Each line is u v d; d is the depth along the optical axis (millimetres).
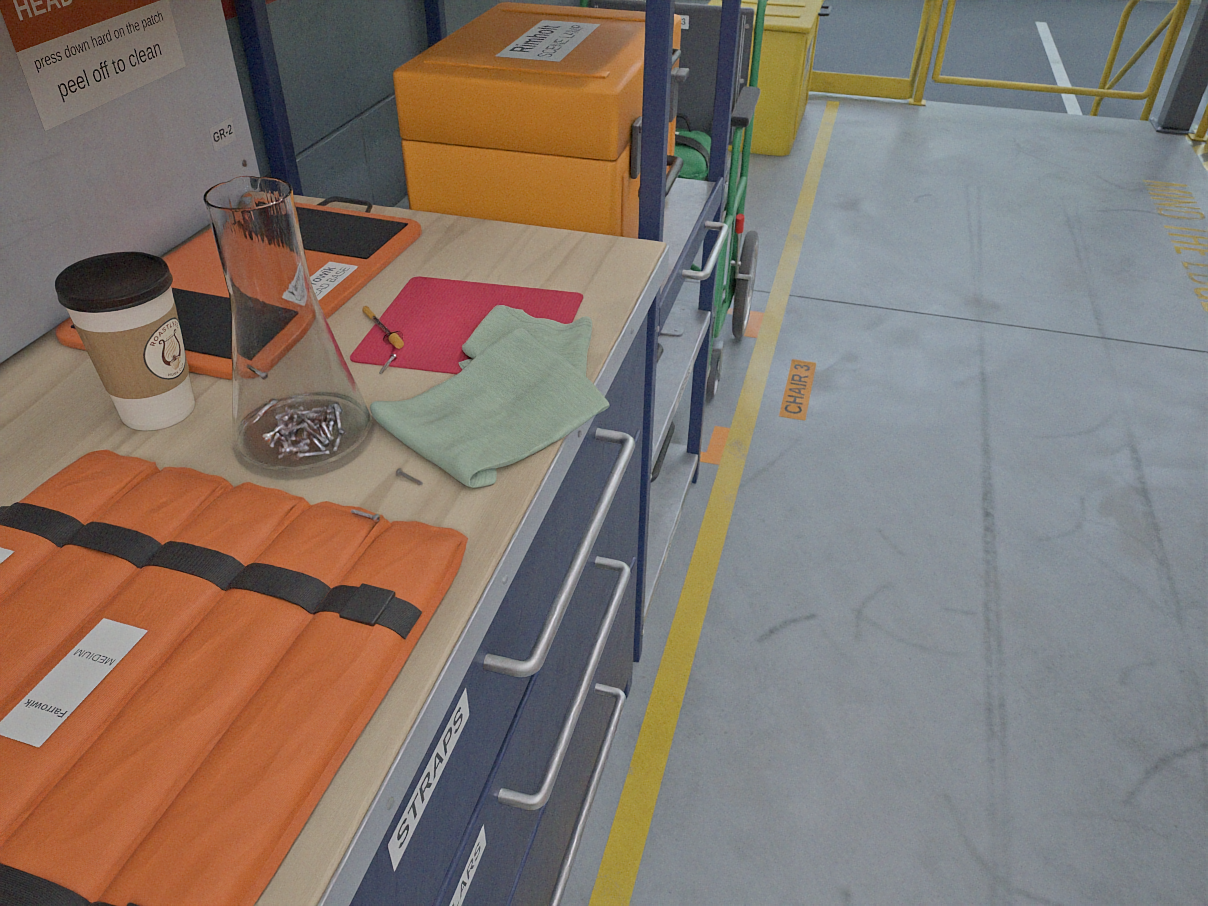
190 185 1198
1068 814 1564
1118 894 1456
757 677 1785
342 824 566
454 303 1079
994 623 1900
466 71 1307
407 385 948
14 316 974
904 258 3232
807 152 4050
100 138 1043
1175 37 4243
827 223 3459
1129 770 1632
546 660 1006
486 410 905
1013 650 1844
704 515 2153
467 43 1425
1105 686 1776
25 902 501
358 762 600
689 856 1498
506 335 967
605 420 1084
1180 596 1966
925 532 2116
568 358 969
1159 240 3370
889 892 1455
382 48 1644
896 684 1775
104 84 1035
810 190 3707
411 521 770
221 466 840
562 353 981
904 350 2745
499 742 879
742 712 1720
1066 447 2376
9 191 943
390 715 629
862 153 4047
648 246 1212
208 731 595
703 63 2379
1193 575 2016
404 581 696
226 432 881
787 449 2358
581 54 1383
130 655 637
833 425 2442
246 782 560
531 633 924
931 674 1795
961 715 1720
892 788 1599
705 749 1657
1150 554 2066
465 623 699
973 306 2963
